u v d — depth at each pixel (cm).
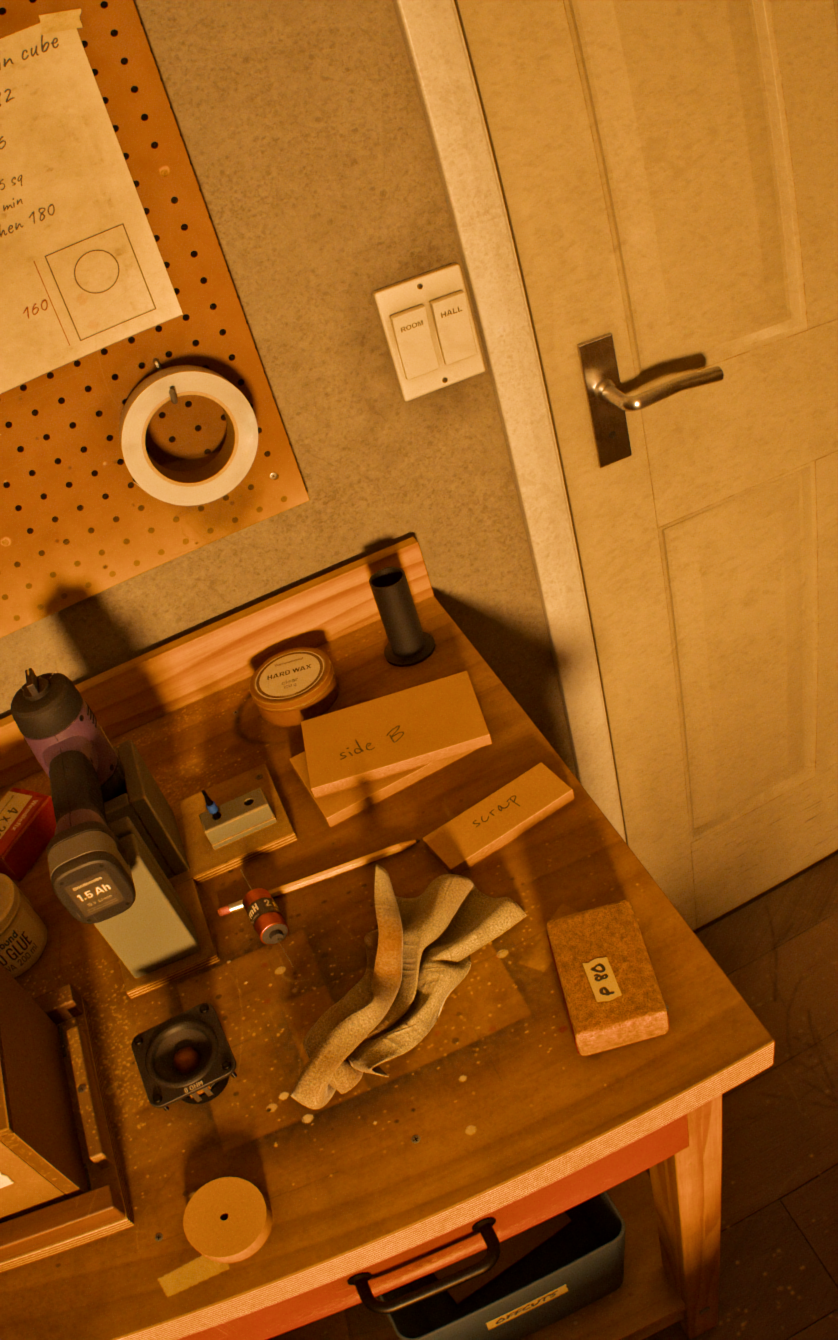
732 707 142.6
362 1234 60.5
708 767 148.3
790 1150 136.9
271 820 89.2
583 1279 103.0
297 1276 59.7
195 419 91.2
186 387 83.0
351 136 83.7
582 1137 62.0
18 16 66.8
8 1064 63.5
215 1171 66.4
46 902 90.5
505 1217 70.5
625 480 114.5
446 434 103.6
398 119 84.1
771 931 166.6
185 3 72.6
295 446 98.8
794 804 160.8
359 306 93.1
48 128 72.7
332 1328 117.6
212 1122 69.5
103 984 81.6
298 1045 72.9
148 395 82.3
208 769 98.7
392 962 73.6
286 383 95.0
